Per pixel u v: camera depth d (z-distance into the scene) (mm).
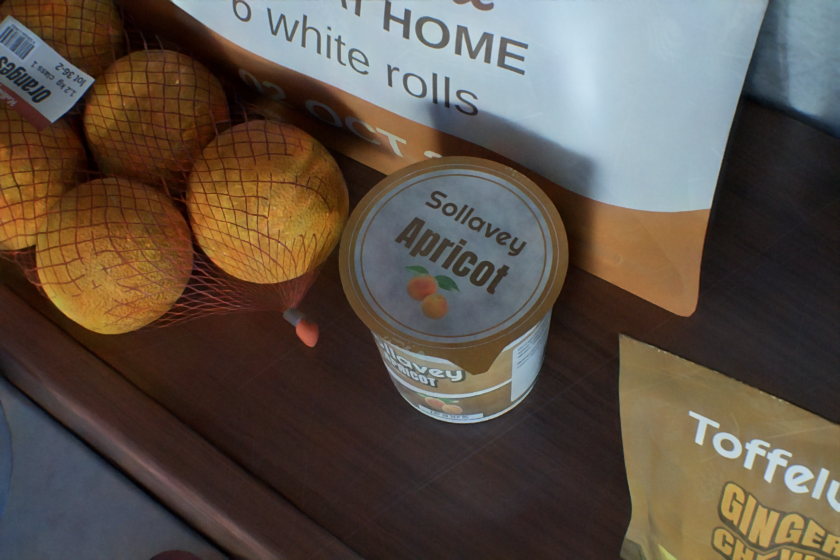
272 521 596
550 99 575
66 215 605
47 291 611
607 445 606
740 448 478
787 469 473
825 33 623
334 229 618
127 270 600
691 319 625
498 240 567
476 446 610
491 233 569
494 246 566
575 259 636
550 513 597
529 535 594
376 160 659
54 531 639
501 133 595
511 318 555
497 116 590
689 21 553
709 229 640
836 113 651
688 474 494
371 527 599
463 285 561
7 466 613
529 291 558
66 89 629
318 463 611
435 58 580
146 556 632
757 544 491
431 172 580
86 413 620
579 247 630
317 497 605
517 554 591
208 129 634
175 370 631
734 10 554
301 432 617
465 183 578
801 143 654
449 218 572
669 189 589
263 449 615
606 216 596
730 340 620
